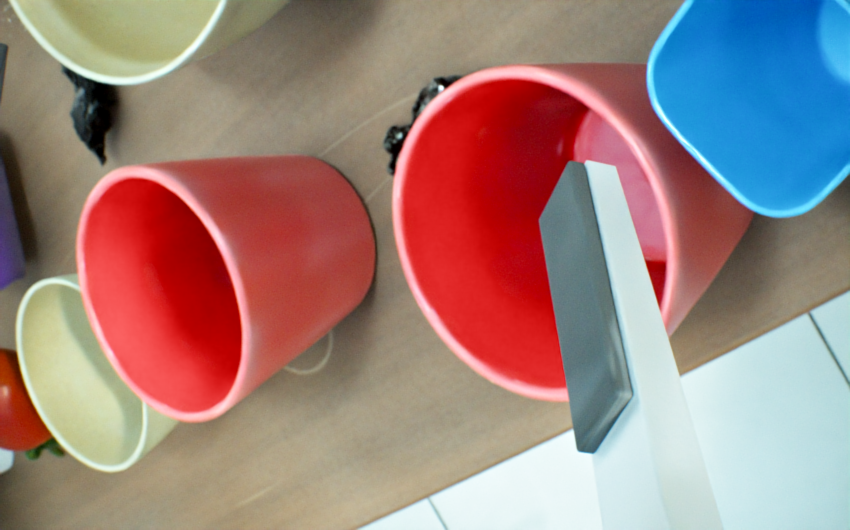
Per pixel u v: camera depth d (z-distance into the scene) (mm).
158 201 576
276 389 653
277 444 664
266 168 556
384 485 624
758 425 1347
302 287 535
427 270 452
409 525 1695
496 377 438
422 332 585
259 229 521
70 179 713
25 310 649
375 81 565
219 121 629
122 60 518
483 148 463
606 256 132
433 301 449
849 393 1275
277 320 522
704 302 495
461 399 581
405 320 589
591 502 1505
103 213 557
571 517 1528
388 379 605
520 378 435
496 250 473
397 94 559
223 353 586
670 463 113
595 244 133
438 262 455
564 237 139
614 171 143
